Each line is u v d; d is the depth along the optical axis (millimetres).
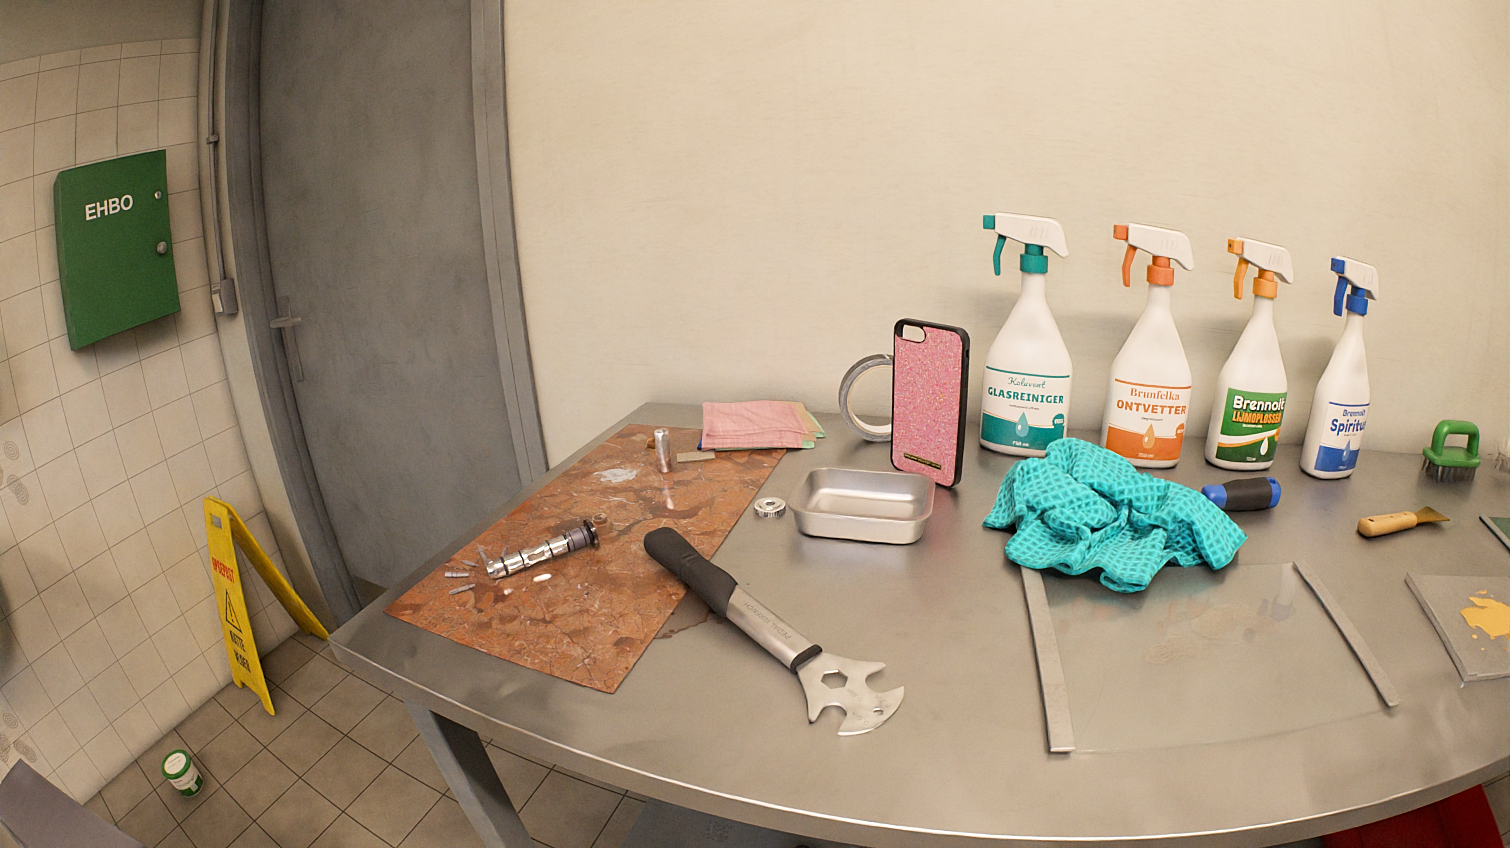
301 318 1307
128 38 827
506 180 885
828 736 331
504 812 520
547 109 835
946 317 760
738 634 427
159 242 1043
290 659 1560
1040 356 626
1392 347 517
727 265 833
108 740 888
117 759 899
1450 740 156
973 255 721
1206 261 611
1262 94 502
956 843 256
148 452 1177
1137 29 542
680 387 921
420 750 1294
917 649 396
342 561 1603
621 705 362
